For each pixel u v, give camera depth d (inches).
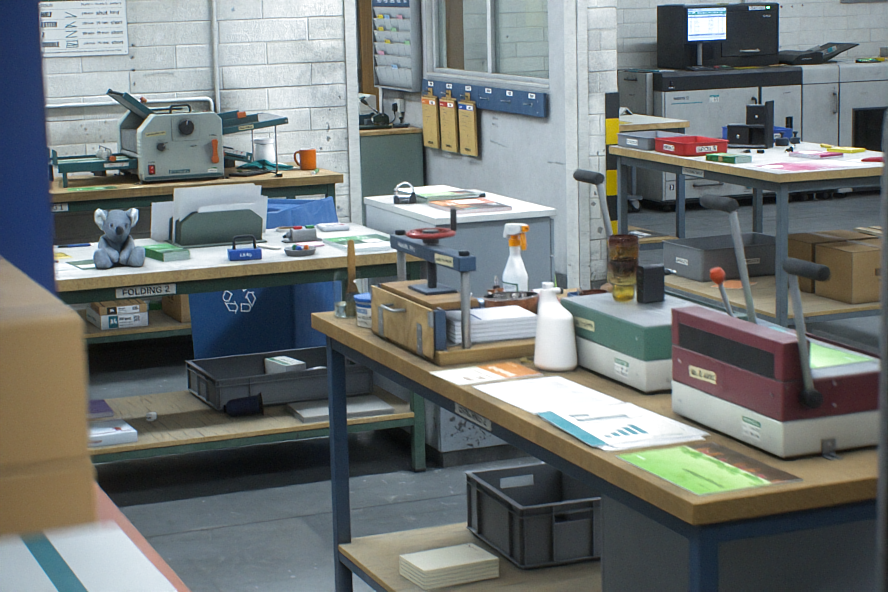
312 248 254.77
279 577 217.54
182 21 350.63
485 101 433.27
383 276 255.49
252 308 289.91
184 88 352.57
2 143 47.08
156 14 348.49
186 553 227.47
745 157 337.44
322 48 361.65
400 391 276.31
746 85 533.82
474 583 186.73
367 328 189.06
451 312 178.27
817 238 349.28
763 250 365.51
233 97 356.41
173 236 265.62
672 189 529.69
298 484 257.12
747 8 544.20
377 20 491.24
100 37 345.04
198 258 252.41
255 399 259.15
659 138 362.32
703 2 573.65
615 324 159.89
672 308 147.39
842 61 557.46
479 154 442.80
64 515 35.99
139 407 267.13
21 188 47.43
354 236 265.69
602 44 384.13
